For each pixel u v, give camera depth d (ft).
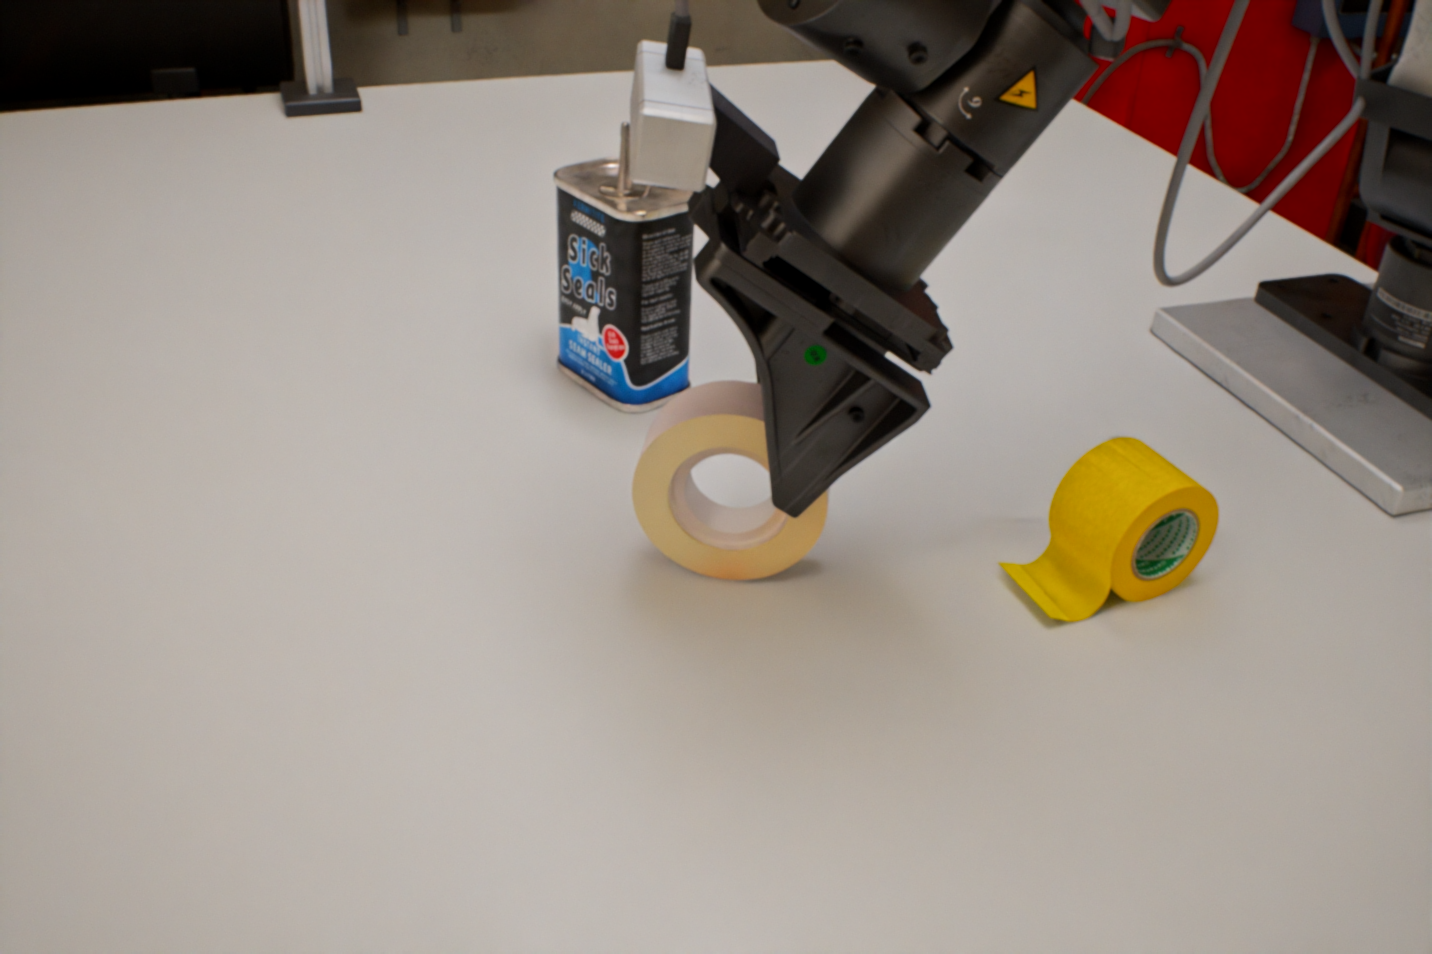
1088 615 1.828
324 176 3.106
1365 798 1.559
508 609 1.791
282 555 1.868
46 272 2.612
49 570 1.814
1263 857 1.477
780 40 12.563
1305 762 1.607
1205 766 1.596
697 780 1.543
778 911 1.390
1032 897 1.418
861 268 1.564
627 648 1.735
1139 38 7.704
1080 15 1.525
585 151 3.321
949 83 1.472
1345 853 1.485
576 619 1.780
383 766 1.538
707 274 1.513
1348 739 1.644
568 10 11.823
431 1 11.429
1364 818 1.532
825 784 1.547
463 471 2.071
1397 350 2.312
